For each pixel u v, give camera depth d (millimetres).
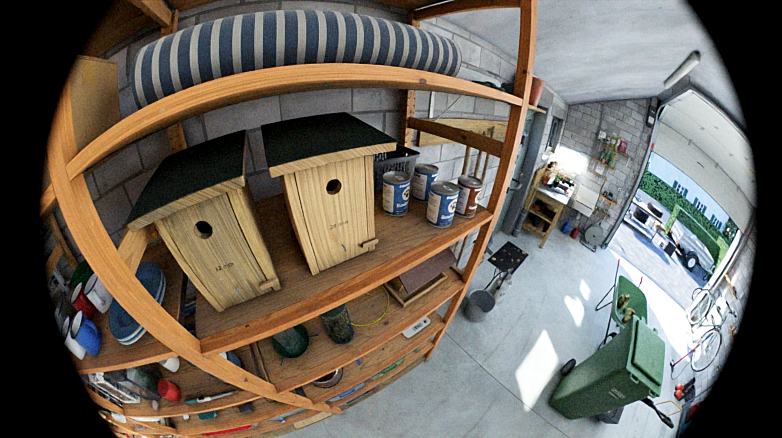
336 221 352
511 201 2784
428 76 227
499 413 996
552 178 3026
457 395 1191
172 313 194
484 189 1648
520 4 269
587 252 2611
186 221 181
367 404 1126
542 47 842
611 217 2469
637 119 1537
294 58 191
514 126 452
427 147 1010
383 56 256
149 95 84
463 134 610
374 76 189
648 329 494
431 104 877
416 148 969
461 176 571
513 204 2769
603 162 2289
